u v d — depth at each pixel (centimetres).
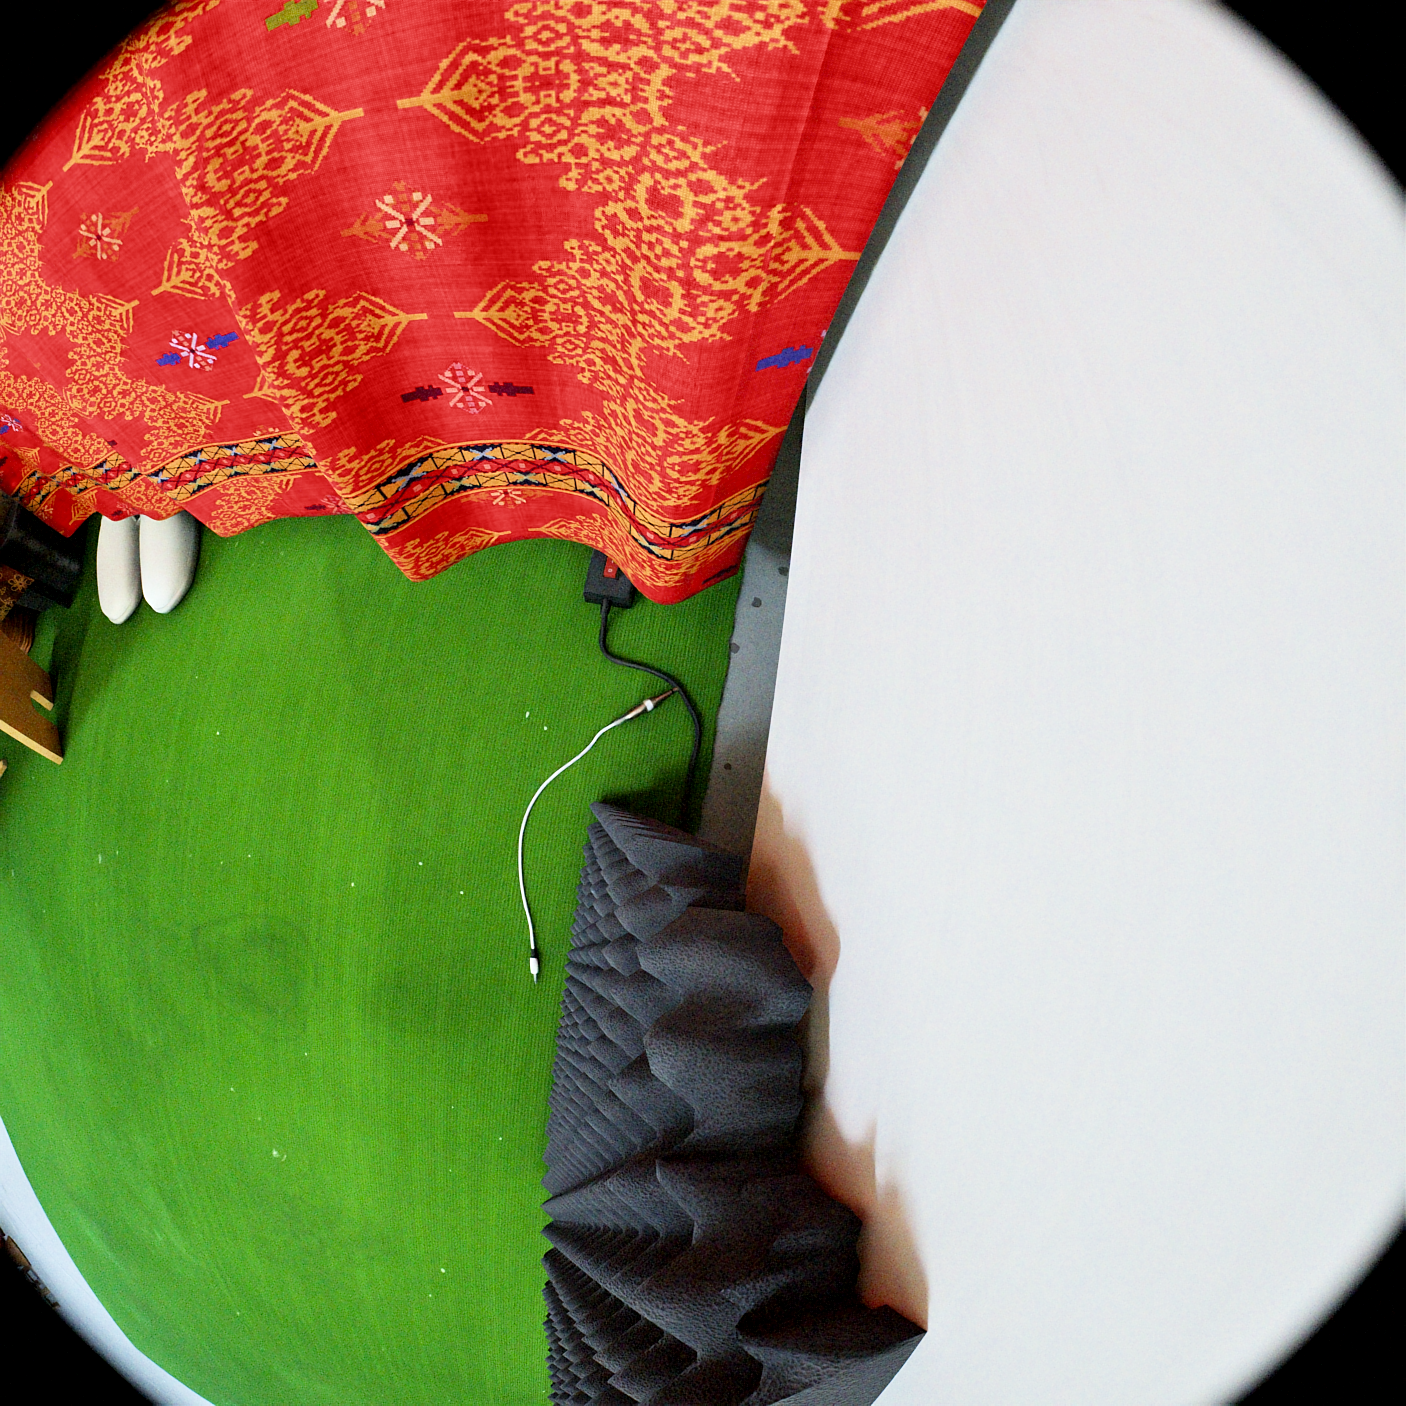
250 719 52.6
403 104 8.6
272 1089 44.0
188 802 49.2
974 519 10.0
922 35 5.7
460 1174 46.1
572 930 52.9
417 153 11.2
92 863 43.7
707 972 13.3
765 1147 10.5
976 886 8.1
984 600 9.4
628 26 6.7
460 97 8.9
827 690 18.5
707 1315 6.0
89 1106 31.6
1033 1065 5.4
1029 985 6.1
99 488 34.3
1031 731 7.5
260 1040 45.2
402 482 33.8
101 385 17.7
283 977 47.8
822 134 10.5
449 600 58.5
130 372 18.4
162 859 47.0
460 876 53.6
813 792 18.0
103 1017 38.5
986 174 8.2
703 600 62.3
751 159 11.1
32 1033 30.3
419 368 25.2
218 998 45.1
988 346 9.4
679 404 23.3
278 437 32.0
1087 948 5.3
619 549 45.3
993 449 9.3
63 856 42.1
